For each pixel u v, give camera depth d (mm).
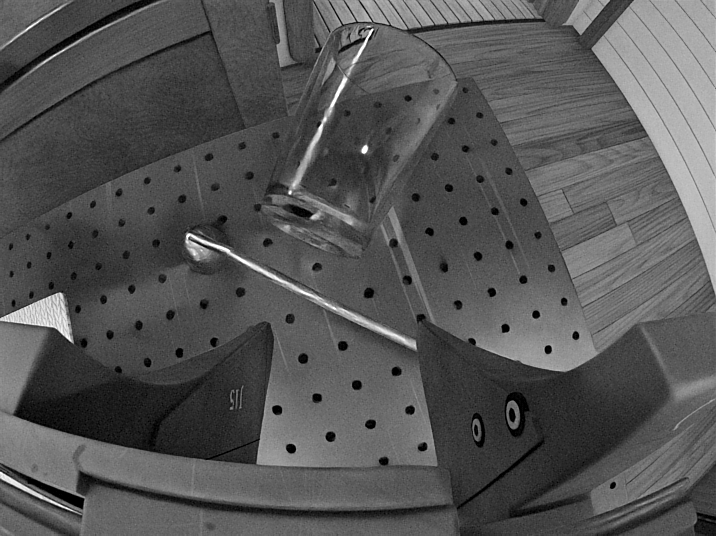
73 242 245
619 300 984
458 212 261
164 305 238
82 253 243
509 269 253
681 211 1076
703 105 861
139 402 51
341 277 247
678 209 1077
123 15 231
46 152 326
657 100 1046
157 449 54
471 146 275
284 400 228
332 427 225
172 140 423
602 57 1204
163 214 253
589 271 1001
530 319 246
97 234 254
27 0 159
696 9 695
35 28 185
